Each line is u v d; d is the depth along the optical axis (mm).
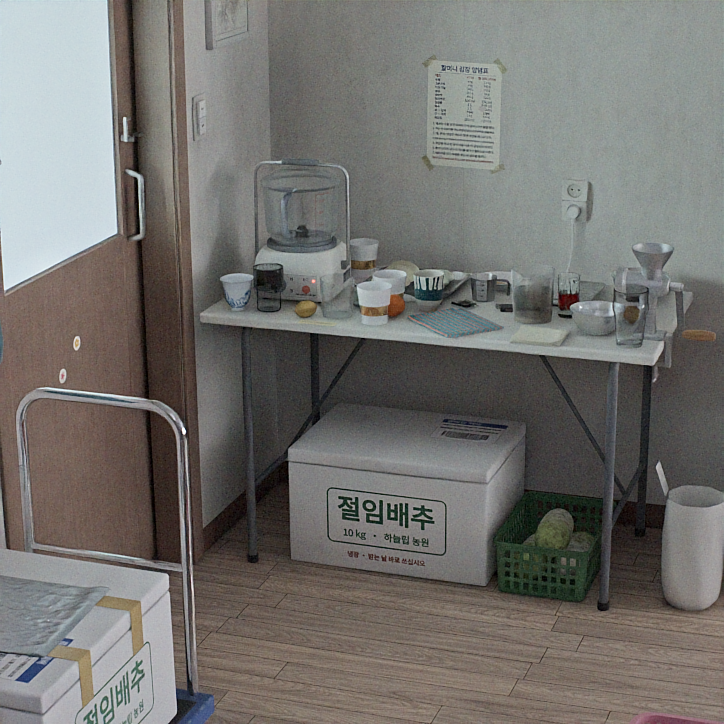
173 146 4425
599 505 4810
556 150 4757
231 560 4806
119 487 4565
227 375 4898
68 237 4209
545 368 4955
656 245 4315
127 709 3404
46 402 4148
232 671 4187
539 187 4804
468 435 4782
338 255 4674
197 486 4739
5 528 3783
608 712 3972
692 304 4755
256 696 4067
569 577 4512
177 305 4546
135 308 4559
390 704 4027
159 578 3526
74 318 4244
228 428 4939
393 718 3963
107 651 3305
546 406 4988
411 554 4671
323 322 4477
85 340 4310
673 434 4884
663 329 4397
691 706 3988
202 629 4403
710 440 4852
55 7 4031
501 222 4871
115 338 4465
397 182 4939
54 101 4075
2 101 3851
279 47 4937
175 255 4505
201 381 4731
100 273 4352
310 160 4626
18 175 3953
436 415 4938
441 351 5046
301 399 5244
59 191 4144
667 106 4618
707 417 4835
